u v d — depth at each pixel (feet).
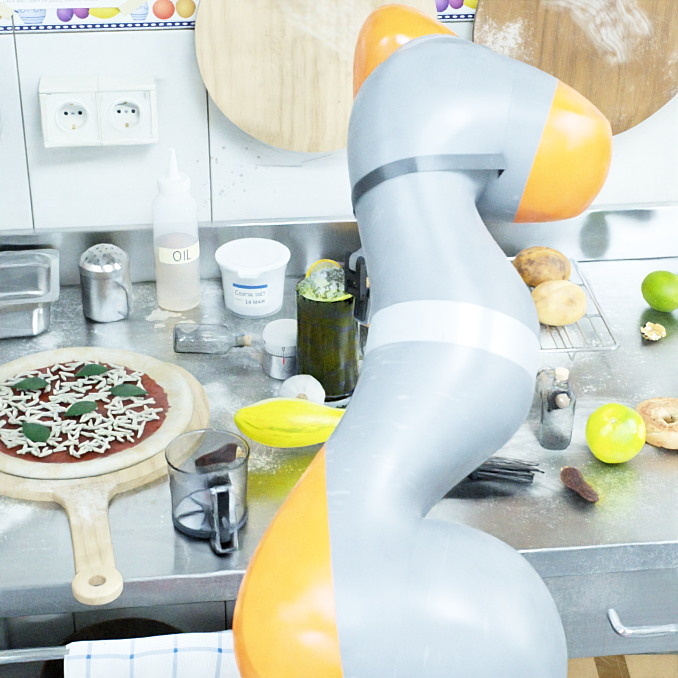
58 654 4.786
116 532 5.068
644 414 5.601
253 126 6.420
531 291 6.527
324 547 3.272
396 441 3.379
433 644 3.127
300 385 5.641
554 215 3.848
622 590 5.196
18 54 6.284
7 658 4.766
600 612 5.234
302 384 5.645
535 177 3.745
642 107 6.610
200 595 4.912
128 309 6.317
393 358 3.486
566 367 6.121
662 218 6.967
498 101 3.700
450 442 3.420
